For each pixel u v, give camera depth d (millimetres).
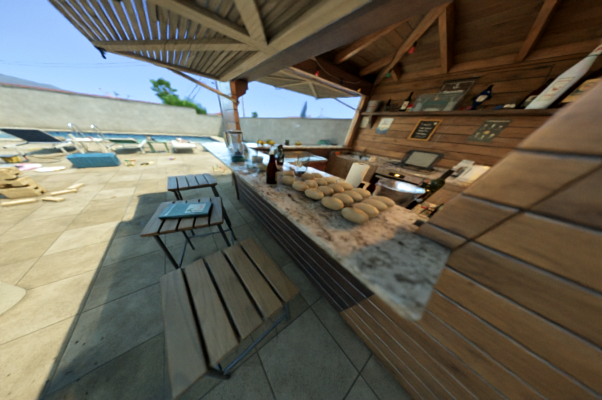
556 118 215
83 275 1044
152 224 718
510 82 1409
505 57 1388
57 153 3685
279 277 522
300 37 444
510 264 298
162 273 1106
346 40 564
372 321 709
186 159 4217
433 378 542
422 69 1823
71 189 2058
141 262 1174
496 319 344
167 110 9185
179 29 500
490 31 1226
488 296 341
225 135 1056
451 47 1427
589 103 195
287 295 468
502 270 309
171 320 386
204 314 404
